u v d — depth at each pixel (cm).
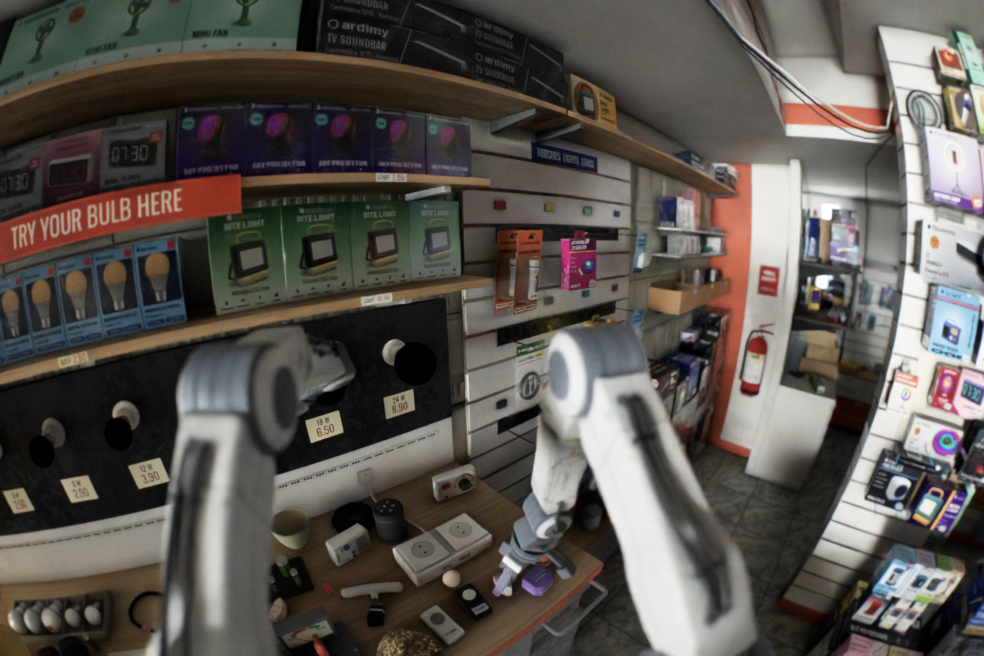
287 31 43.2
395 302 74.8
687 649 17.1
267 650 16.3
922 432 56.8
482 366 110.2
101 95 29.8
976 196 29.3
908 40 32.8
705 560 20.8
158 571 52.5
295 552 69.8
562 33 74.3
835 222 146.4
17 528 26.6
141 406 52.7
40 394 35.9
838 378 226.8
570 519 51.2
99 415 46.2
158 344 41.7
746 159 181.6
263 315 52.2
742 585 19.3
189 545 16.3
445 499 91.9
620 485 28.7
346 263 65.9
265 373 24.9
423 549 69.3
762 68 77.8
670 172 156.5
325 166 56.2
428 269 78.2
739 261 214.2
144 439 53.4
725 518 172.9
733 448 234.5
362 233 66.8
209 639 12.9
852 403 215.5
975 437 35.0
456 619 56.5
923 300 59.0
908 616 34.5
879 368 199.9
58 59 18.4
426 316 93.3
